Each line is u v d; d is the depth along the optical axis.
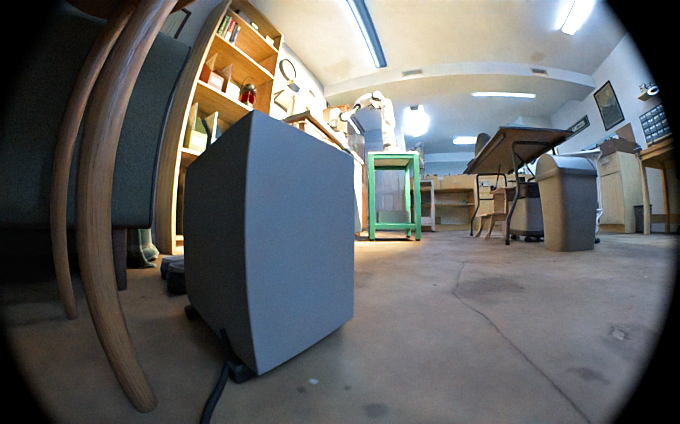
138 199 0.286
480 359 0.140
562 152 2.098
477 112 2.902
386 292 0.383
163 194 0.761
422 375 0.140
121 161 0.245
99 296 0.063
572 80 1.044
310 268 0.180
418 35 1.555
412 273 0.523
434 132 4.037
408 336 0.213
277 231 0.150
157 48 0.237
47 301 0.098
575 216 0.491
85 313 0.137
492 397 0.088
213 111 1.051
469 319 0.229
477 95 2.338
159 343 0.153
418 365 0.155
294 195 0.165
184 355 0.148
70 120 0.103
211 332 0.206
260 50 1.235
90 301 0.058
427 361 0.159
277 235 0.150
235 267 0.137
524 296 0.255
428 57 1.878
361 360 0.174
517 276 0.373
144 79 0.247
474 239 1.429
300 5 1.257
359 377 0.148
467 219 3.494
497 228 2.906
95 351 0.090
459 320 0.232
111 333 0.064
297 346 0.161
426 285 0.409
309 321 0.176
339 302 0.217
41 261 0.203
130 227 0.278
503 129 0.876
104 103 0.061
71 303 0.113
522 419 0.054
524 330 0.161
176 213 0.789
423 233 2.558
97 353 0.089
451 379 0.125
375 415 0.101
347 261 0.231
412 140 4.615
